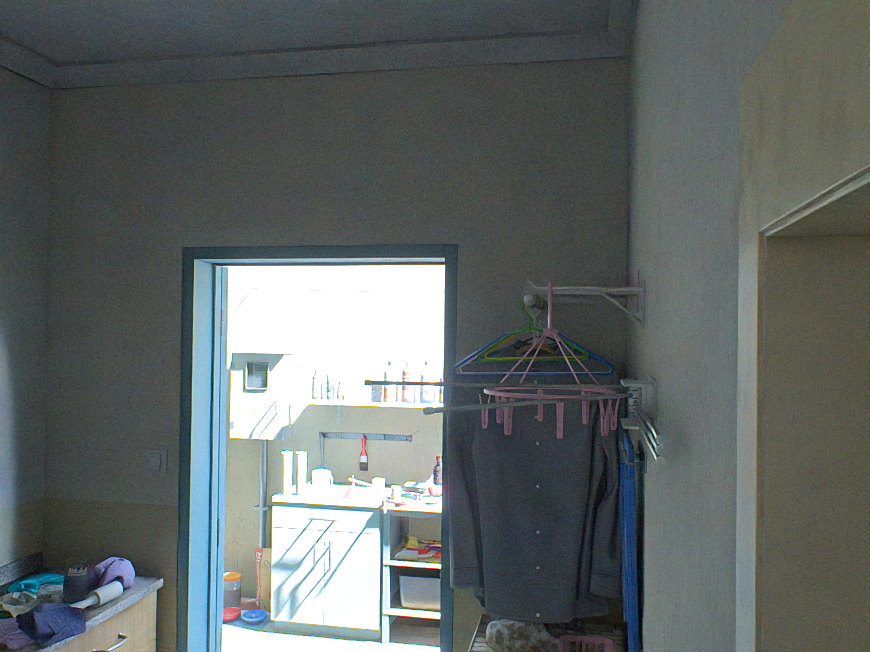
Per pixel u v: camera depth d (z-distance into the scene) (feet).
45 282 8.951
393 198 8.189
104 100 8.897
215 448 9.192
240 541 16.212
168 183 8.718
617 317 7.706
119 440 8.791
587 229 7.779
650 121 4.877
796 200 1.350
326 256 8.342
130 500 8.751
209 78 8.590
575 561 6.574
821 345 1.618
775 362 1.636
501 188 7.960
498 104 7.980
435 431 15.413
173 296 8.684
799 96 1.338
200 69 8.547
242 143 8.545
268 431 15.551
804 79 1.308
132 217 8.802
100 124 8.903
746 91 1.793
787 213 1.414
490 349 6.157
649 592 4.583
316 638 14.088
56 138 9.016
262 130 8.500
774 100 1.519
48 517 8.959
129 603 7.955
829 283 1.617
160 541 8.669
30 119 8.684
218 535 9.284
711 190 2.414
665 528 3.701
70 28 7.743
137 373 8.759
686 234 3.020
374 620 13.865
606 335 7.725
